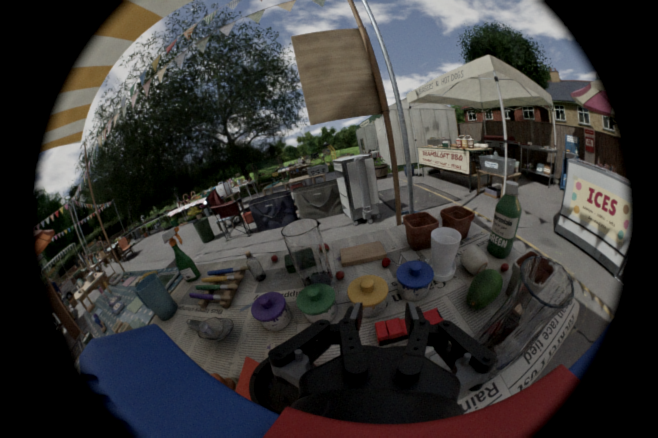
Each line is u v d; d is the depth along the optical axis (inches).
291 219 105.70
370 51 28.38
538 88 33.23
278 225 106.72
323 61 30.33
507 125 106.04
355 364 2.41
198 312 13.47
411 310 4.88
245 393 5.13
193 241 119.67
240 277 17.34
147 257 106.16
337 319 11.96
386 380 2.10
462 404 3.17
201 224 104.07
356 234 79.68
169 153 264.64
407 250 18.07
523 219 48.96
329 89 33.42
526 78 32.93
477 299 7.95
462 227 15.57
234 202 93.34
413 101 131.71
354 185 76.30
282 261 21.40
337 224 94.36
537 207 50.77
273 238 94.23
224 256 83.99
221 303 13.93
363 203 79.79
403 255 17.47
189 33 23.88
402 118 46.43
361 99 34.77
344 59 30.36
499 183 96.23
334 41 28.01
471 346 2.24
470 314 8.50
